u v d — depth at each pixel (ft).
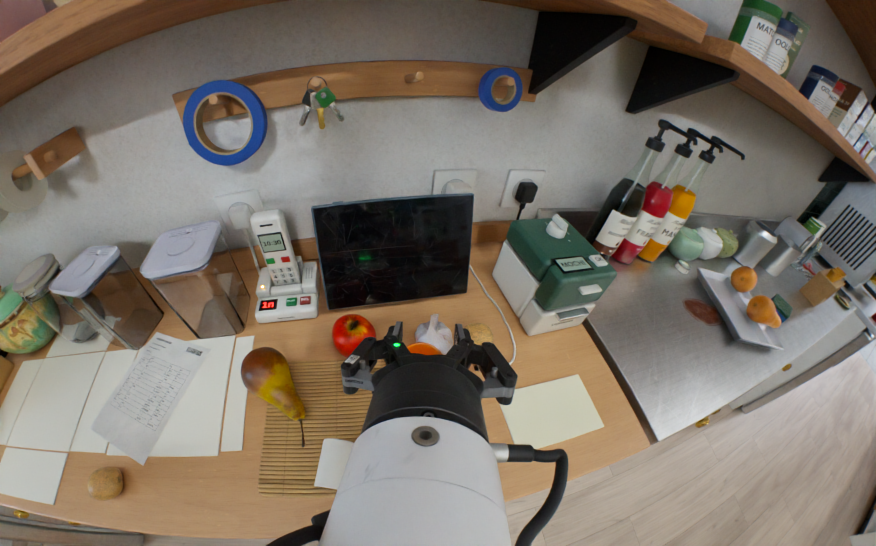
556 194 1.742
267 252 1.413
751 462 2.740
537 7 0.806
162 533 0.886
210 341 1.499
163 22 0.673
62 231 1.389
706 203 1.849
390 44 1.020
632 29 0.570
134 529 0.880
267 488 1.023
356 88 1.119
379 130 1.340
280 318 1.528
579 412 1.145
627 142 1.422
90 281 1.097
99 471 0.926
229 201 1.488
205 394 1.293
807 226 1.615
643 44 0.936
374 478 0.324
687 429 3.397
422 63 1.054
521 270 1.397
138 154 1.192
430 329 1.301
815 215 2.023
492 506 0.290
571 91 1.193
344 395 1.281
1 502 0.828
